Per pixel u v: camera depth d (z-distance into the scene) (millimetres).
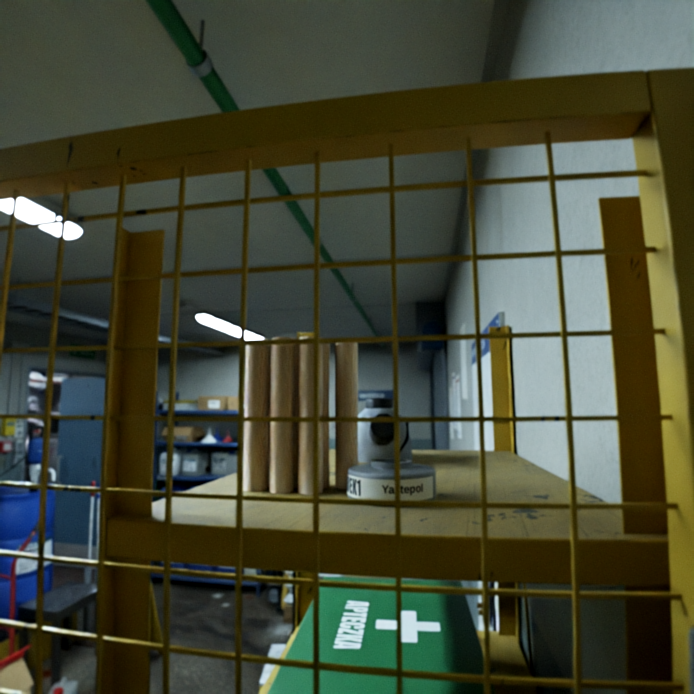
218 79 805
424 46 842
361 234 1815
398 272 2341
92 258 2066
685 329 231
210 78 787
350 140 283
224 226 1720
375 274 2376
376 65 893
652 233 258
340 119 281
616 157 368
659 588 279
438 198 1495
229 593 4228
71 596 2955
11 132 1080
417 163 1274
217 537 320
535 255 266
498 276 958
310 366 452
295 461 472
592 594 238
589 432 452
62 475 4934
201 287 2611
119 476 353
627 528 287
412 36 817
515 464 640
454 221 1685
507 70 775
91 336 4415
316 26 794
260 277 2418
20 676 2029
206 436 4890
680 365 233
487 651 240
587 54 414
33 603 2826
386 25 792
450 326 2514
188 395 4986
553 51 515
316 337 280
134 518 338
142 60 865
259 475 454
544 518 334
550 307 581
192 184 1384
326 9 757
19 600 2894
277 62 882
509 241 830
